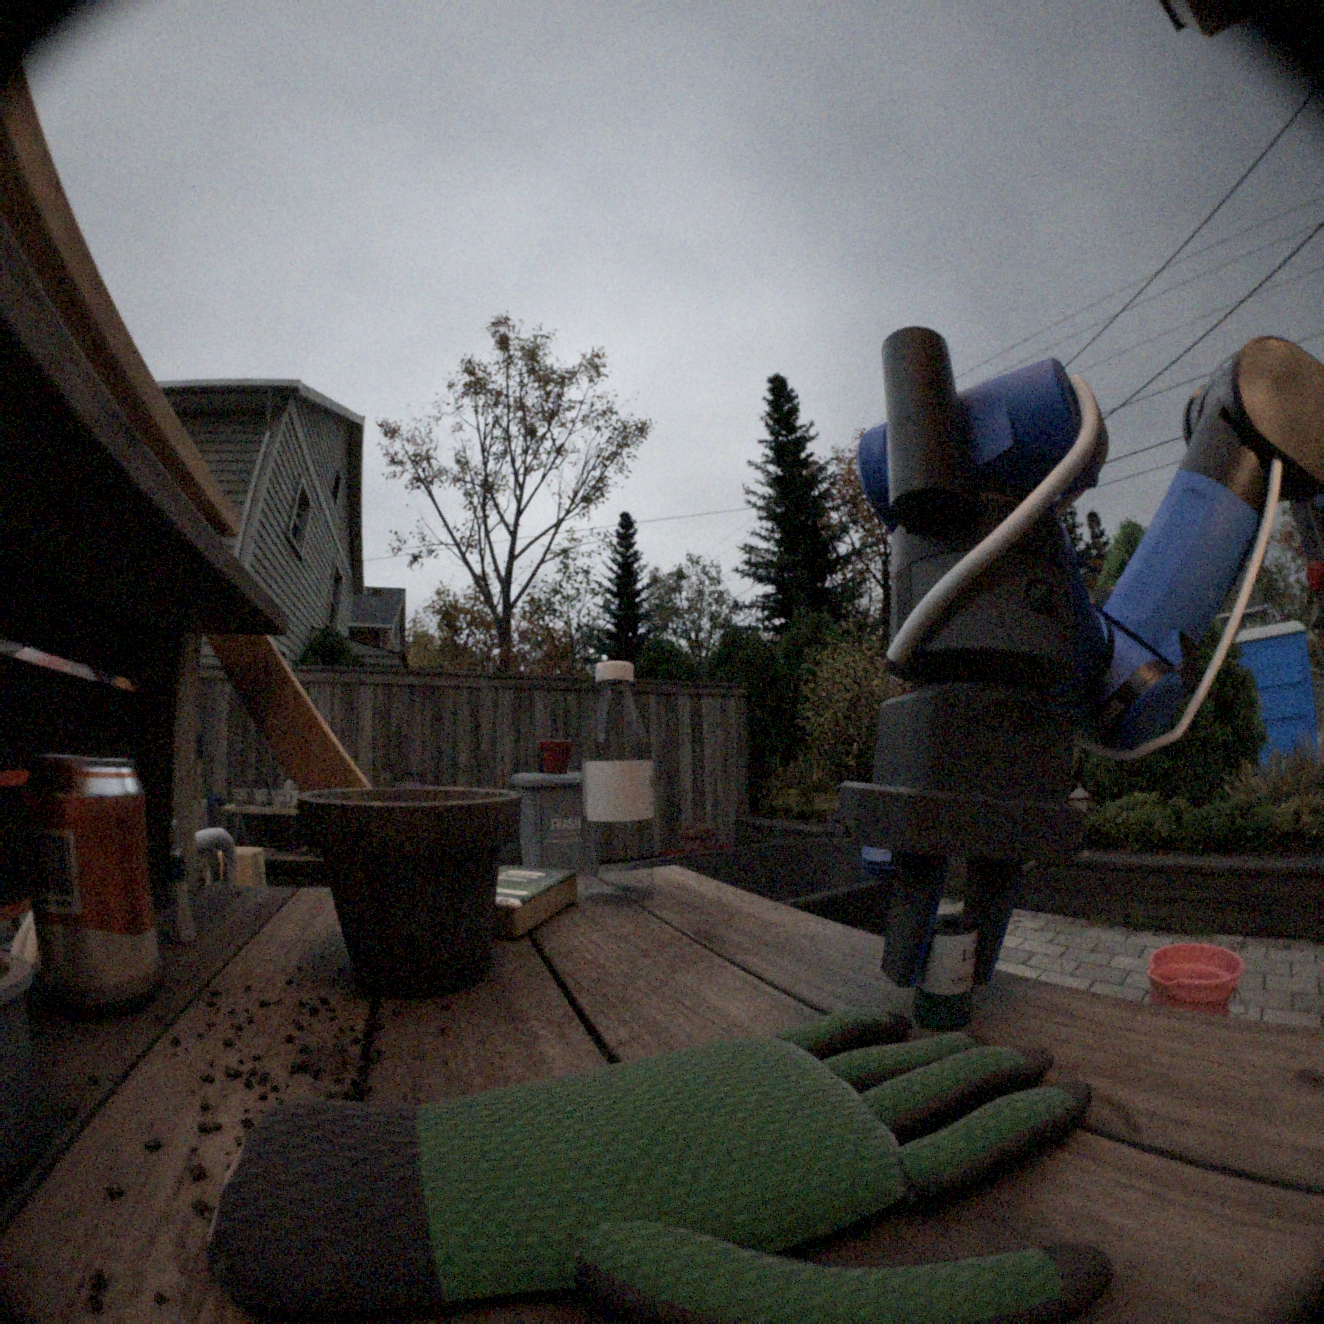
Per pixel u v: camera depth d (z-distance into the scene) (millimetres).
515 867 417
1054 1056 123
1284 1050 60
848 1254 68
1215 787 2328
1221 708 2543
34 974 124
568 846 2838
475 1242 65
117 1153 55
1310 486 143
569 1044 181
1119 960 1423
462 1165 87
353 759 3677
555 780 2814
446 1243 63
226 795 3146
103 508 125
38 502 101
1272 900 1057
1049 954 1690
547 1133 101
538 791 2785
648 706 4901
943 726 170
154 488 134
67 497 108
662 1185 83
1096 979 1354
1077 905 2020
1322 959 686
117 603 224
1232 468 190
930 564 183
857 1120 101
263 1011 166
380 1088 133
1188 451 229
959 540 172
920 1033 166
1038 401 151
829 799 5077
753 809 6151
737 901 397
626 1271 59
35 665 160
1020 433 163
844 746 5482
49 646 172
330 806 195
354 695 3737
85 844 122
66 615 187
